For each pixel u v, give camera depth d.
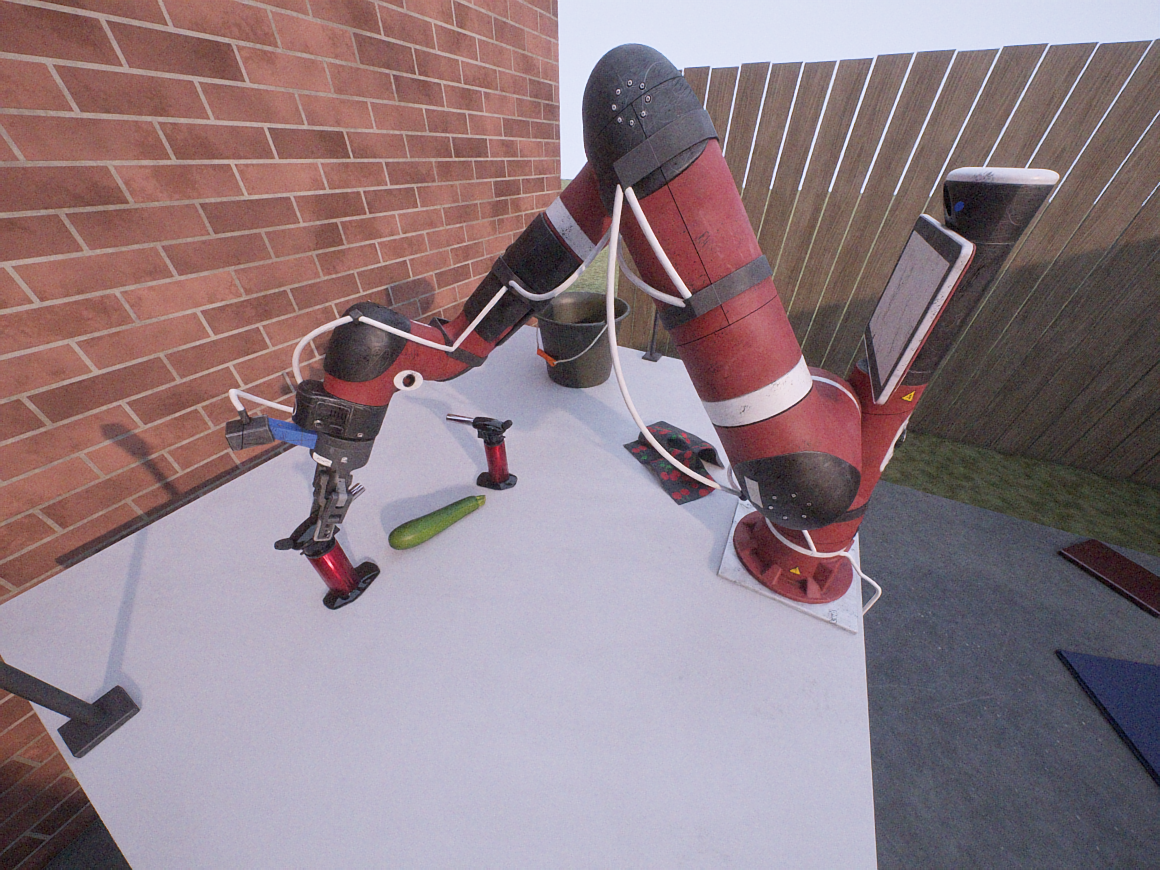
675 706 0.538
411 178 1.272
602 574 0.704
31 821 0.890
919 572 1.634
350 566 0.641
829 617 0.634
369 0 1.022
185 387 0.914
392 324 0.488
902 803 1.050
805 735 0.513
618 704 0.539
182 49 0.763
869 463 0.540
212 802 0.453
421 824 0.441
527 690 0.551
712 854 0.425
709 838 0.435
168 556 0.722
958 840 0.994
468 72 1.348
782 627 0.630
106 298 0.768
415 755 0.491
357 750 0.494
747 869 0.416
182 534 0.764
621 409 1.157
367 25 1.035
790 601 0.656
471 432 1.052
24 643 0.594
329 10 0.953
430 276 1.452
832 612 0.642
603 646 0.602
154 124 0.759
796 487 0.388
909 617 1.474
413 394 1.210
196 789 0.462
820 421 0.373
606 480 0.906
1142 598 1.523
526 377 1.311
